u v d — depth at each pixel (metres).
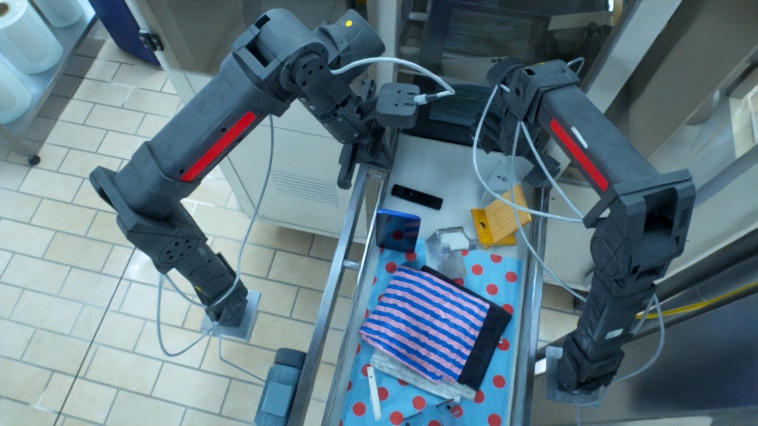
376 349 0.863
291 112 1.129
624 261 0.539
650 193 0.510
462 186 1.018
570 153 0.607
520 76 0.666
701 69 0.901
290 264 1.889
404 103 0.560
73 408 1.664
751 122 1.210
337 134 0.605
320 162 1.317
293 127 1.186
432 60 1.165
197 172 0.506
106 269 1.882
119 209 0.479
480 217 0.945
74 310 1.812
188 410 1.662
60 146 2.128
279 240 1.933
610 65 0.791
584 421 0.942
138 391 1.689
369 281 0.931
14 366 1.724
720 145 1.177
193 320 1.796
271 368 0.894
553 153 1.038
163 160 0.484
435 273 0.912
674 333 0.697
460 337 0.843
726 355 0.576
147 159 0.483
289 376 0.869
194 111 0.486
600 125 0.585
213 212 1.987
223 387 1.695
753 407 0.516
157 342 1.762
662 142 1.002
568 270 1.588
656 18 0.694
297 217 1.712
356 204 1.005
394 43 0.859
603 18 1.191
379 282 0.930
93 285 1.854
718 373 0.583
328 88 0.546
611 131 0.577
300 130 1.191
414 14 1.235
